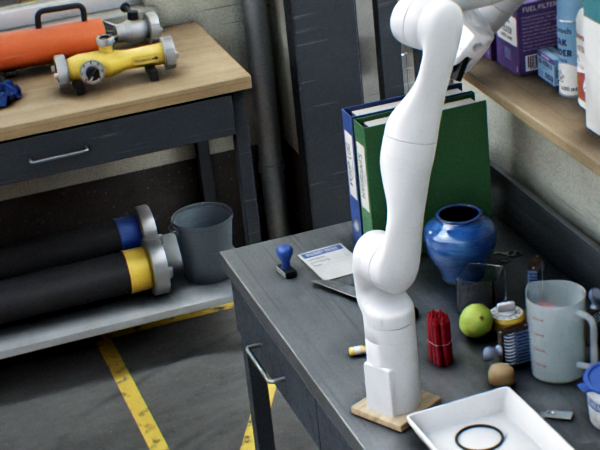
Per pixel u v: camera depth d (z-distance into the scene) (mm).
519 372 3116
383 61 5263
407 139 2805
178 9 5245
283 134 5515
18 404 4955
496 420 2966
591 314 3161
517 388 3065
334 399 3093
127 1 5224
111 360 5140
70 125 4627
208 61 4895
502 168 3784
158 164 5414
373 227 3541
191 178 5469
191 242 5032
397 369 2956
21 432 4808
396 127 2811
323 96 5238
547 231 3484
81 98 4714
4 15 5112
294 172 5481
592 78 2841
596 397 2879
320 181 5343
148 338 5249
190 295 5046
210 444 4649
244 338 3677
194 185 5481
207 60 4904
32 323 4982
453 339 3253
